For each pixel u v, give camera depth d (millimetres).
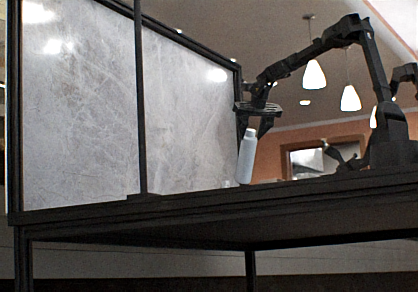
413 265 6725
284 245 3088
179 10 5192
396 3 6851
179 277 3071
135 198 1777
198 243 2762
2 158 2205
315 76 5272
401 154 1882
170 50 2838
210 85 3102
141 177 1815
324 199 1587
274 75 2232
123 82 2521
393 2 6823
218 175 3061
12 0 2045
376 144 1922
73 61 2286
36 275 2285
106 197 2350
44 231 1905
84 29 2358
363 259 5351
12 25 2032
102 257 2599
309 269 4358
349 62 6627
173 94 2815
